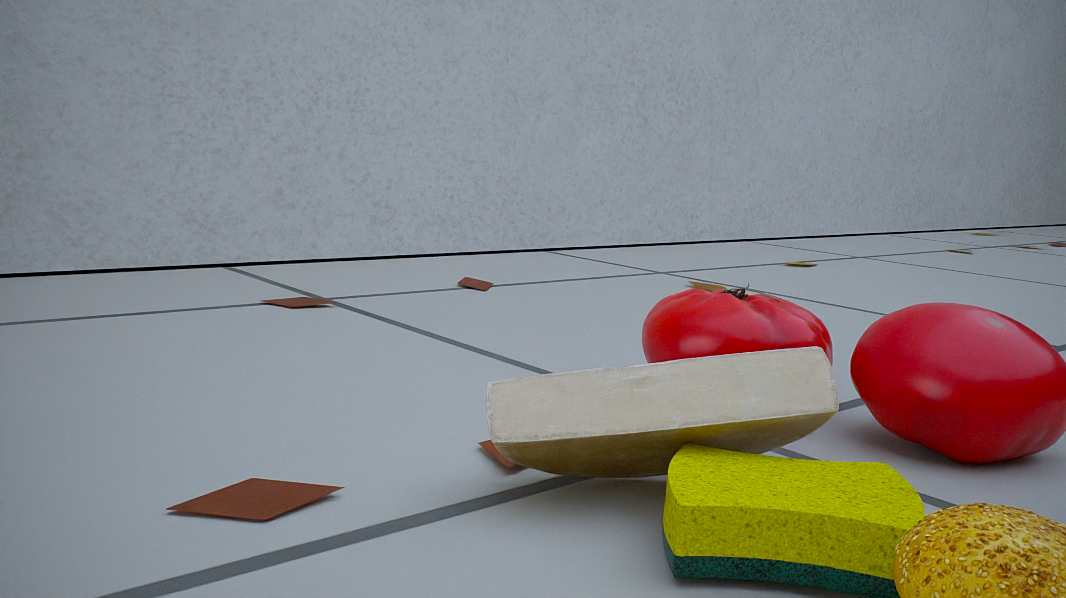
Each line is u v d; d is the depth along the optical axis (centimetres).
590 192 132.2
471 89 116.1
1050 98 228.7
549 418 37.3
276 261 107.9
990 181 214.5
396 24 107.8
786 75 157.7
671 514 33.0
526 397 37.7
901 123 184.7
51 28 84.8
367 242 109.9
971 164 207.0
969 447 45.7
